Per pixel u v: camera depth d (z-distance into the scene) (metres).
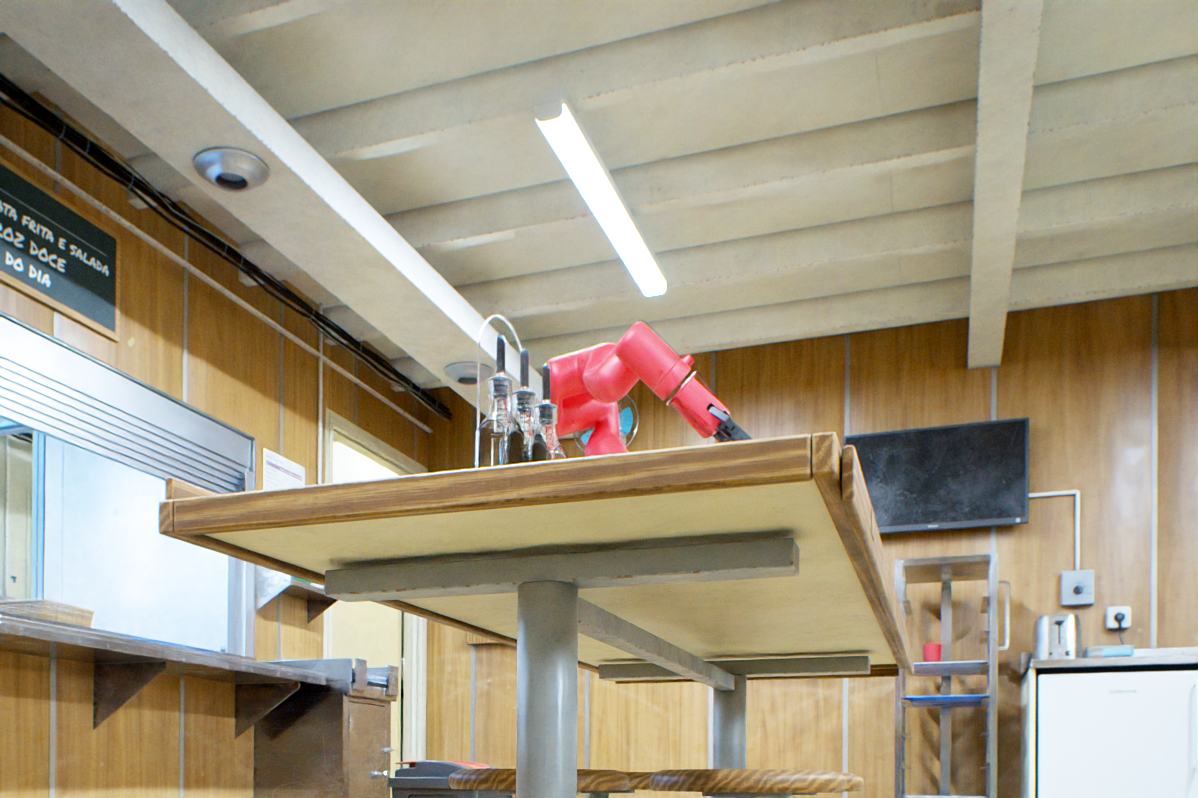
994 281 3.961
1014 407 4.735
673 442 5.263
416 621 5.642
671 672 2.582
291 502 1.217
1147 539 4.552
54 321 3.333
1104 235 4.088
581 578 1.360
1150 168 3.643
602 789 1.776
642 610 1.884
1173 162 3.607
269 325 4.384
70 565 4.751
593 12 2.924
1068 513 4.658
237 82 2.814
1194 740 3.985
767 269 4.092
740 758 2.530
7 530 5.922
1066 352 4.665
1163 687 4.021
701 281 4.180
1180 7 2.890
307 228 3.374
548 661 1.369
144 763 3.717
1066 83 3.188
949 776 4.685
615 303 4.697
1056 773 4.144
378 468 5.829
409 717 5.665
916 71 3.157
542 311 4.453
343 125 3.337
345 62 3.135
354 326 4.709
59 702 3.362
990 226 3.572
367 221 3.440
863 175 3.697
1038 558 4.697
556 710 1.370
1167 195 3.631
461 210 3.866
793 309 4.656
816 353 5.030
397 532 1.307
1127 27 2.967
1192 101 3.075
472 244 3.903
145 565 4.610
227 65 2.775
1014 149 3.139
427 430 5.686
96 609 4.700
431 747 5.703
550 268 4.382
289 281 4.512
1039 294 4.321
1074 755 4.123
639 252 3.811
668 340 4.846
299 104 3.331
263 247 4.155
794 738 5.052
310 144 3.378
